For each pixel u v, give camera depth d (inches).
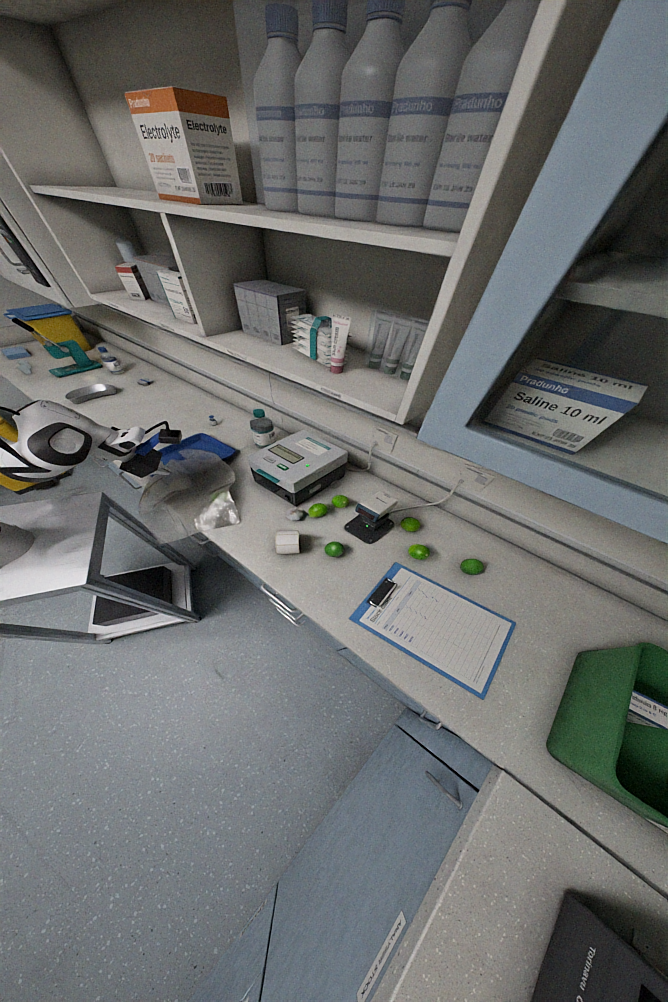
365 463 40.82
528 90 8.55
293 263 26.00
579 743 19.67
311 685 51.65
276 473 32.80
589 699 21.62
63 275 36.56
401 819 26.52
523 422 16.02
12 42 23.50
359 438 36.21
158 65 21.30
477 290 14.59
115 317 54.25
